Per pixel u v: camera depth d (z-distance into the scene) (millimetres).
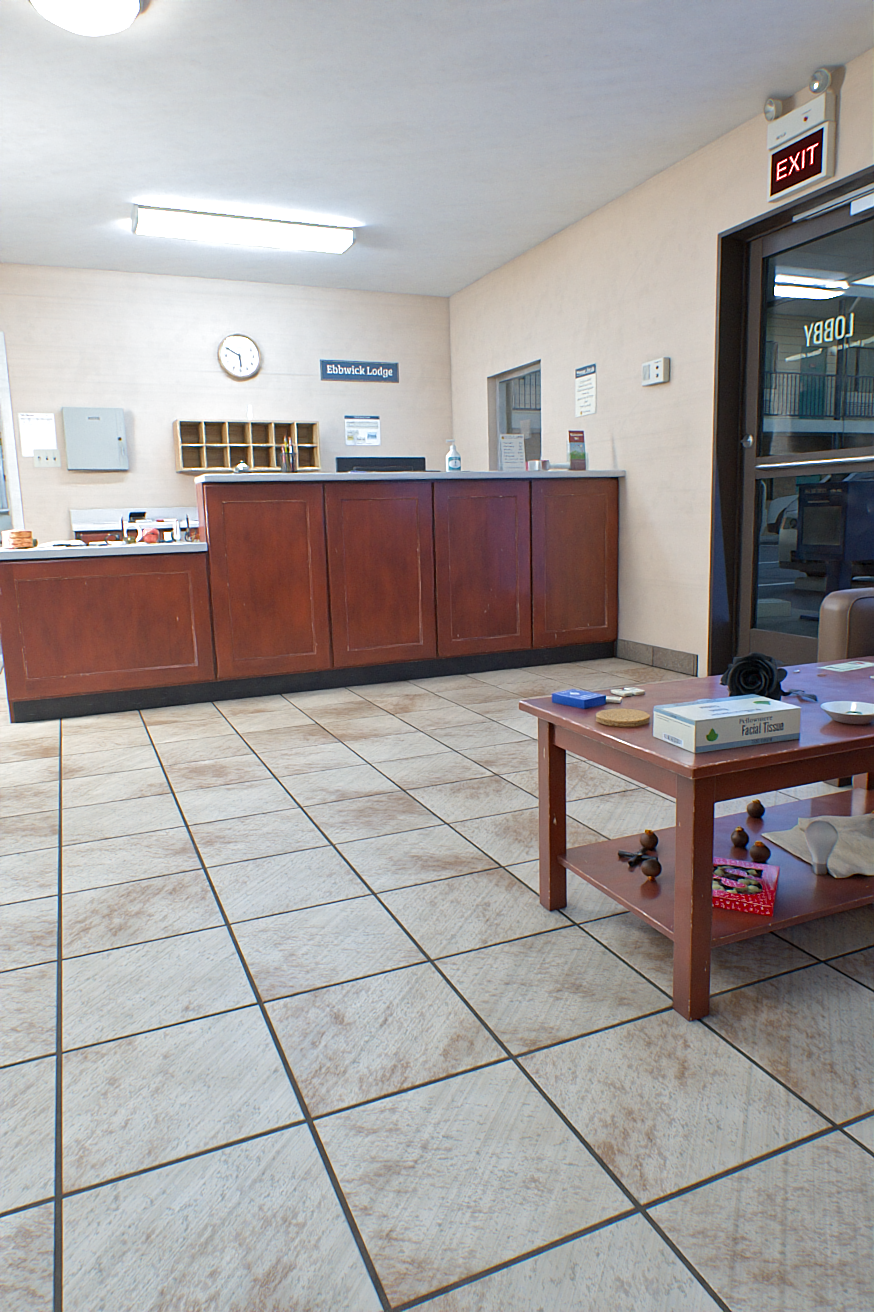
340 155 3961
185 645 4004
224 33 2940
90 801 2691
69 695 3844
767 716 1442
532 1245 1017
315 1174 1135
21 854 2273
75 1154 1185
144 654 3937
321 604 4229
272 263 5605
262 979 1621
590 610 4868
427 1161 1153
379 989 1574
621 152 4020
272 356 6150
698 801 1385
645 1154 1154
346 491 4199
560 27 2964
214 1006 1535
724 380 4057
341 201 4539
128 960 1706
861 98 3220
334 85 3317
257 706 3984
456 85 3345
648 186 4371
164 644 3966
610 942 1721
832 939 1707
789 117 3457
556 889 1857
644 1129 1200
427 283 6203
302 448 6316
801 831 1922
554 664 4844
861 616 2489
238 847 2277
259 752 3199
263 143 3810
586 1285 962
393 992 1563
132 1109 1272
